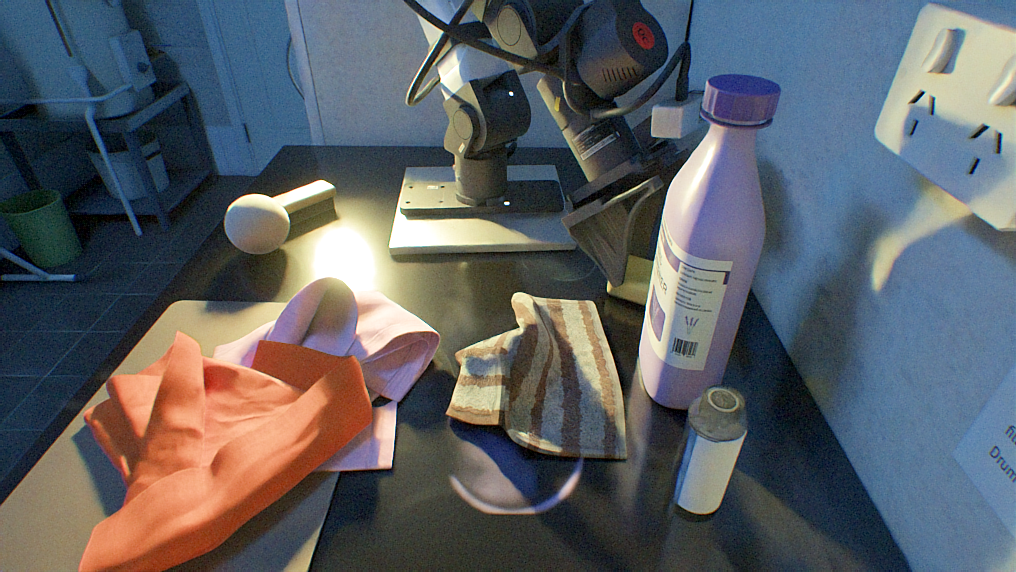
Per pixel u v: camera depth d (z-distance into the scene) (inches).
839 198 17.41
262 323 21.14
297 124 106.59
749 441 17.17
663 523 14.98
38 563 13.82
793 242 20.24
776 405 18.35
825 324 18.15
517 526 14.86
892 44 15.03
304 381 18.14
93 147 96.21
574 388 18.51
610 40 17.90
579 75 20.13
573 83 19.59
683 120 17.77
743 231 14.32
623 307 22.38
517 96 24.84
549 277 23.97
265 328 19.41
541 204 27.39
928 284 13.68
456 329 21.19
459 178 26.89
